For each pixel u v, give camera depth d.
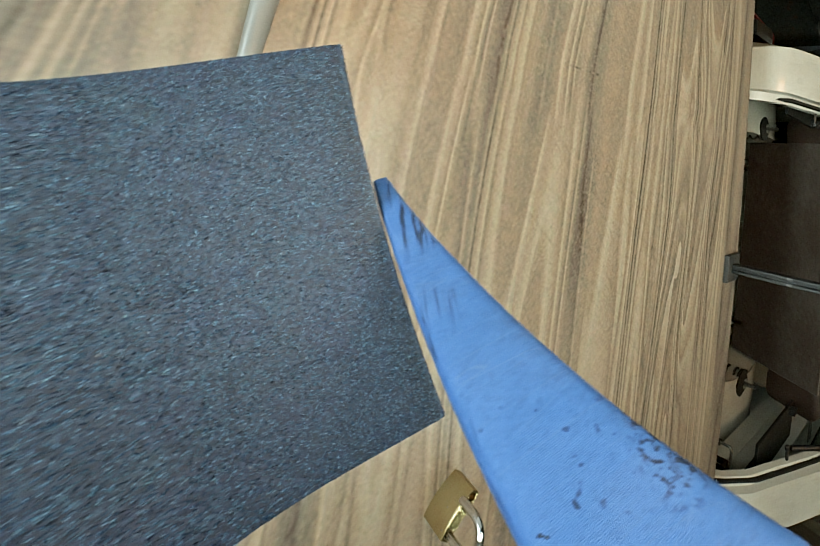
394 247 0.085
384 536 0.295
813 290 0.765
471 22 0.410
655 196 0.667
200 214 0.068
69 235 0.056
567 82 0.518
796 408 1.368
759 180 1.849
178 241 0.064
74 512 0.053
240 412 0.064
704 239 0.799
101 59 0.191
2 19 0.169
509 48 0.448
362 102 0.322
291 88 0.083
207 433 0.061
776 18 2.448
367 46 0.326
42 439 0.052
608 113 0.580
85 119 0.059
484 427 0.058
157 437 0.057
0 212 0.053
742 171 0.956
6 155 0.054
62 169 0.057
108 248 0.058
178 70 0.069
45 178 0.055
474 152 0.409
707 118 0.821
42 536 0.051
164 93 0.067
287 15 0.276
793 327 1.510
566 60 0.518
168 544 0.056
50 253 0.055
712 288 0.822
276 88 0.081
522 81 0.461
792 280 0.793
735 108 0.932
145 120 0.064
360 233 0.087
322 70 0.088
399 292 0.089
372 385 0.081
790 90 1.205
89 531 0.053
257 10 0.241
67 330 0.054
